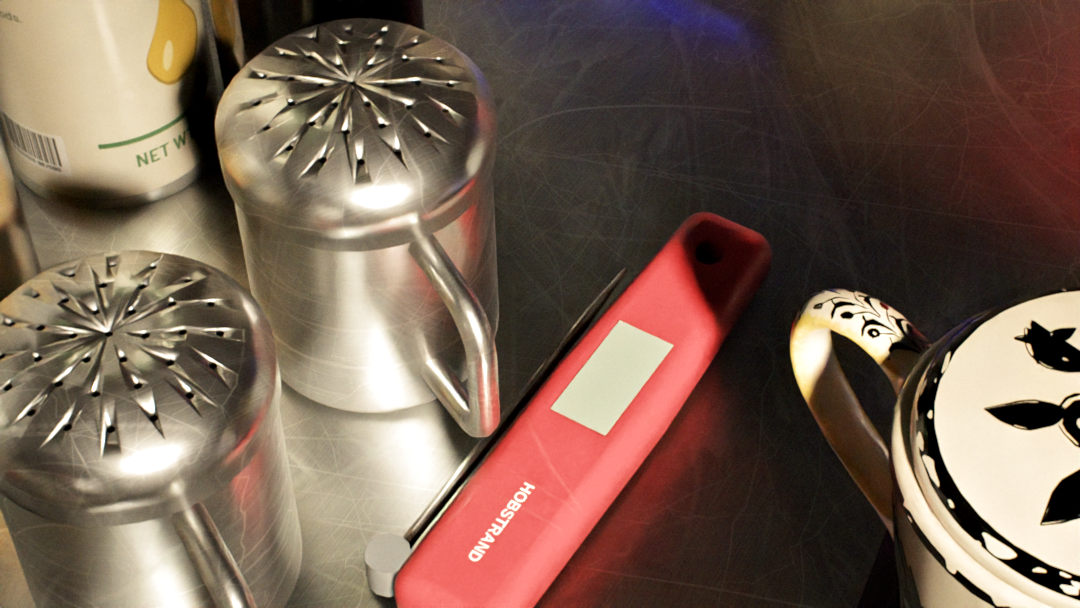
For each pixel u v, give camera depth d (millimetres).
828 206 614
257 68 526
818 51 658
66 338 463
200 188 622
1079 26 664
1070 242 604
